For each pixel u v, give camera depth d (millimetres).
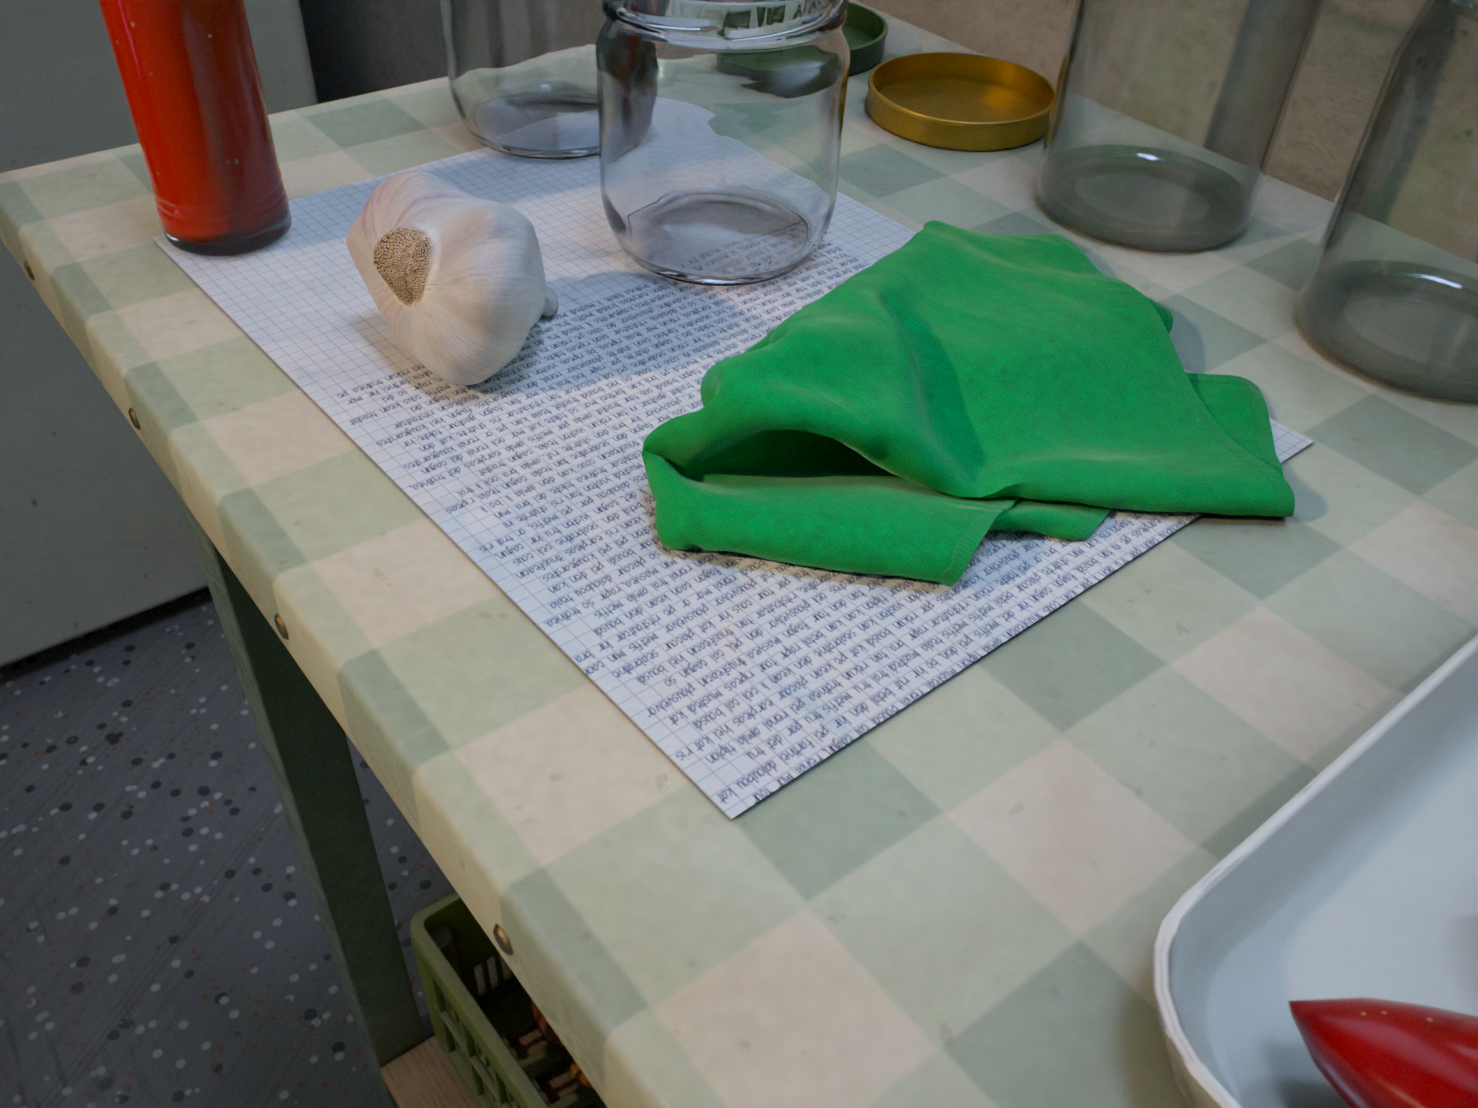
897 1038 238
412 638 313
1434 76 482
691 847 269
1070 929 257
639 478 363
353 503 352
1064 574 338
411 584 328
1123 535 351
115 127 1156
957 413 373
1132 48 581
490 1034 798
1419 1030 212
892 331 367
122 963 1184
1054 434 374
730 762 285
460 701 298
